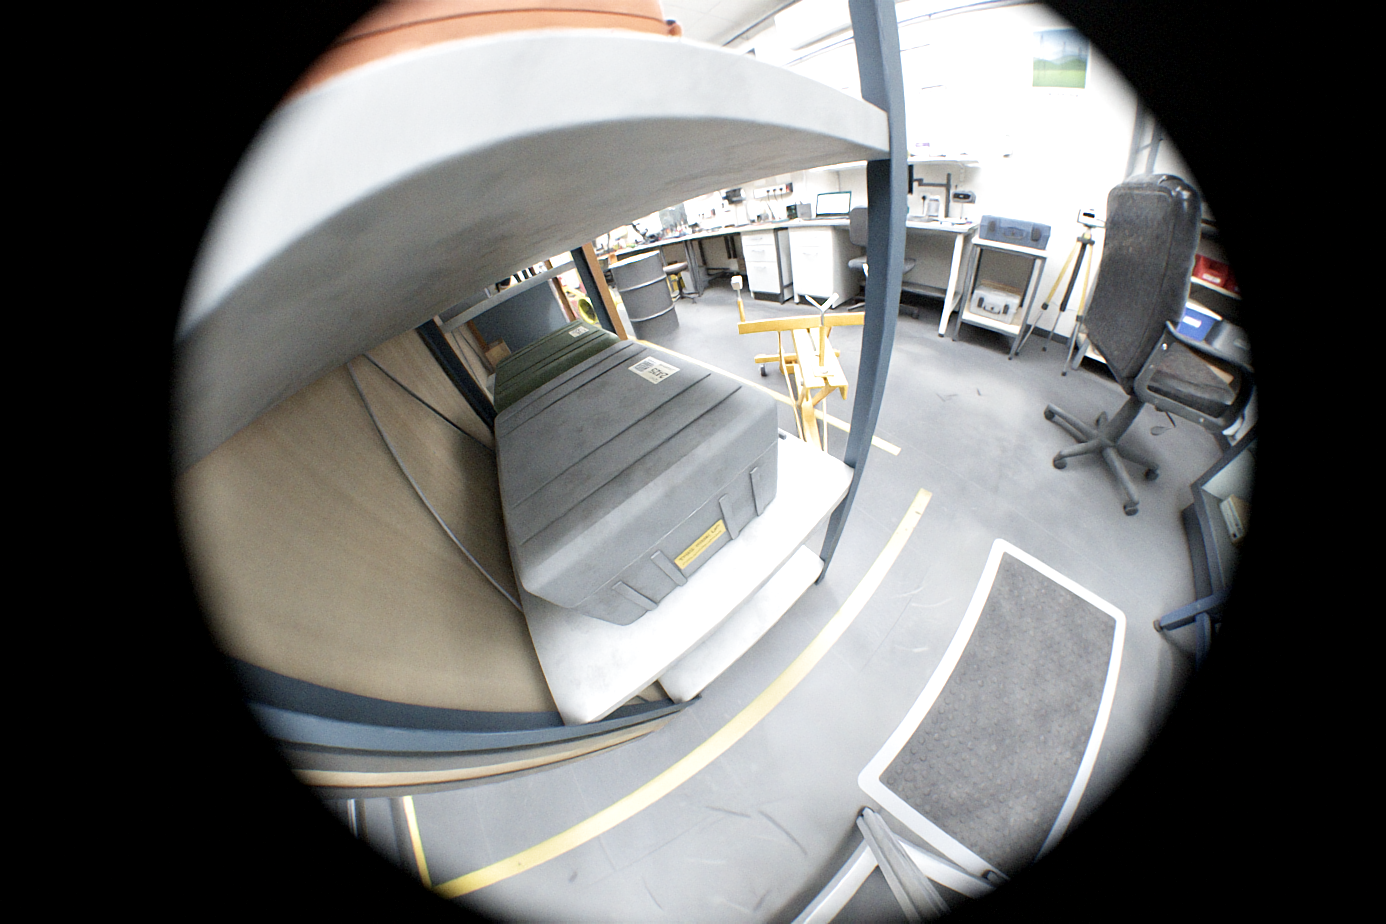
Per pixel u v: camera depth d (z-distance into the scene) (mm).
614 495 222
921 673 472
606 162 81
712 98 59
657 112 54
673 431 263
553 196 101
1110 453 562
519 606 329
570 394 384
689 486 241
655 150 83
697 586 321
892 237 165
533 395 419
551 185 84
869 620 617
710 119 63
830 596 698
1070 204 752
